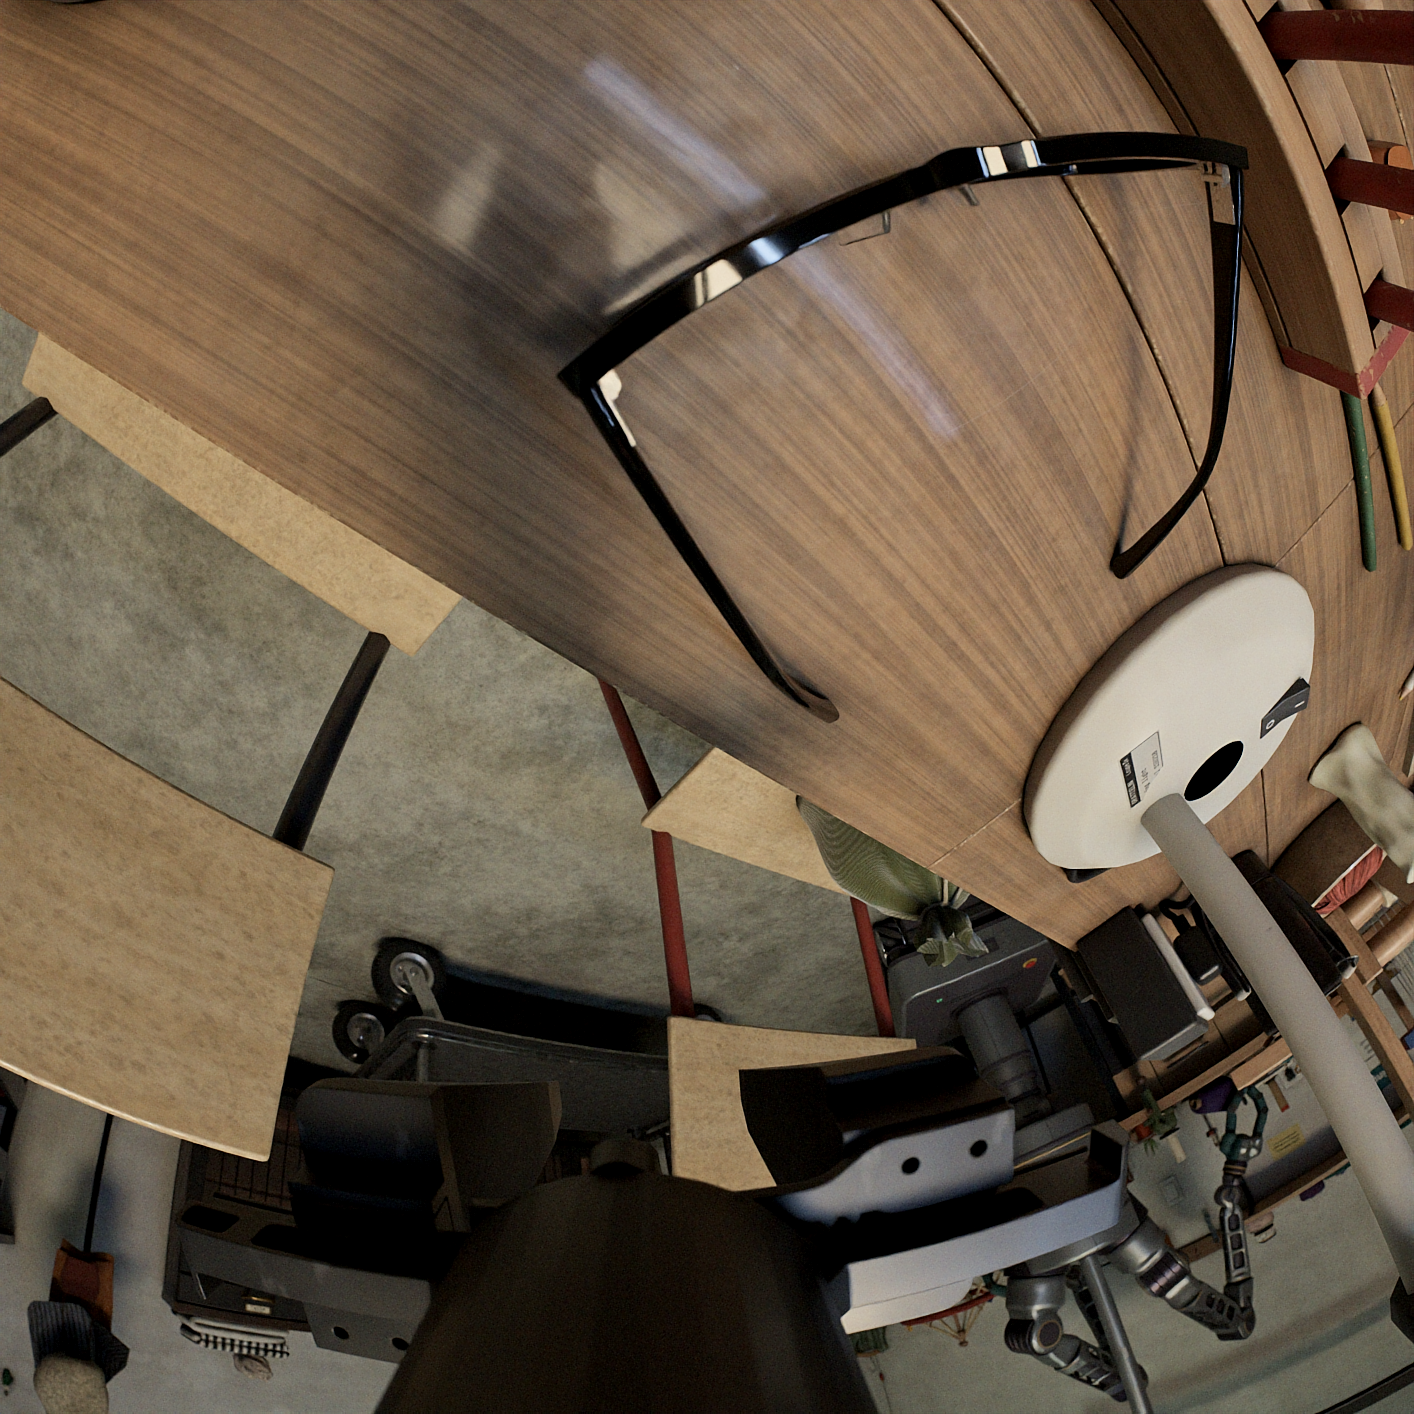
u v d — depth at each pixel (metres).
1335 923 0.467
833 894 1.673
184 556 0.793
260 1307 1.066
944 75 0.090
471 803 1.223
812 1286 0.057
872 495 0.154
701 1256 0.054
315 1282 0.065
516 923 1.510
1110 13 0.074
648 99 0.090
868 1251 0.079
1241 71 0.062
